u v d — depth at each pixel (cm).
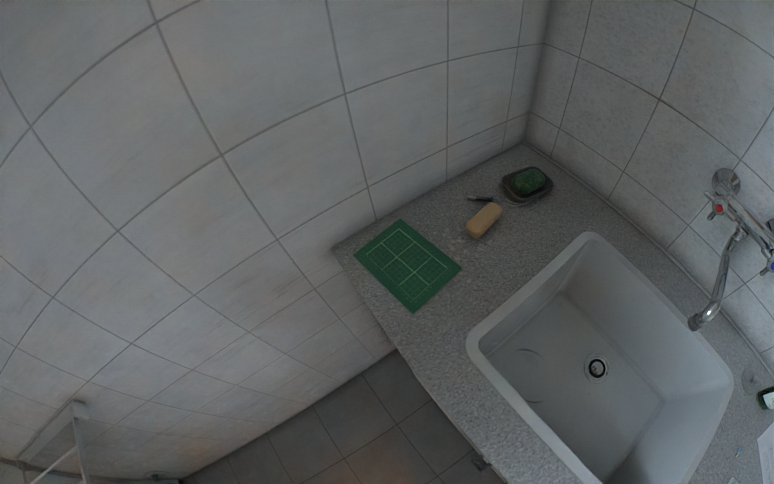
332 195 50.2
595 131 57.8
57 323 20.2
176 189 29.4
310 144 40.3
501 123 66.9
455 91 50.8
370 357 120.7
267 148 35.9
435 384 43.4
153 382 44.0
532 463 35.2
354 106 40.6
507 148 76.5
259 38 24.7
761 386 33.5
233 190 36.2
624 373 61.9
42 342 17.7
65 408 23.7
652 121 44.4
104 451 38.2
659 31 32.1
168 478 70.5
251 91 28.8
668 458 36.2
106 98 15.6
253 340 61.3
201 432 71.2
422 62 41.9
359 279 54.6
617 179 59.7
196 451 77.3
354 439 109.6
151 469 61.9
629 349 62.4
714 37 24.1
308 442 107.5
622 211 62.9
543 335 69.9
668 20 29.2
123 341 33.4
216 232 38.2
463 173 70.8
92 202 20.1
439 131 56.1
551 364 65.4
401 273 54.9
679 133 40.5
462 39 42.6
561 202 64.9
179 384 51.0
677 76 34.6
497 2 39.8
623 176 57.7
